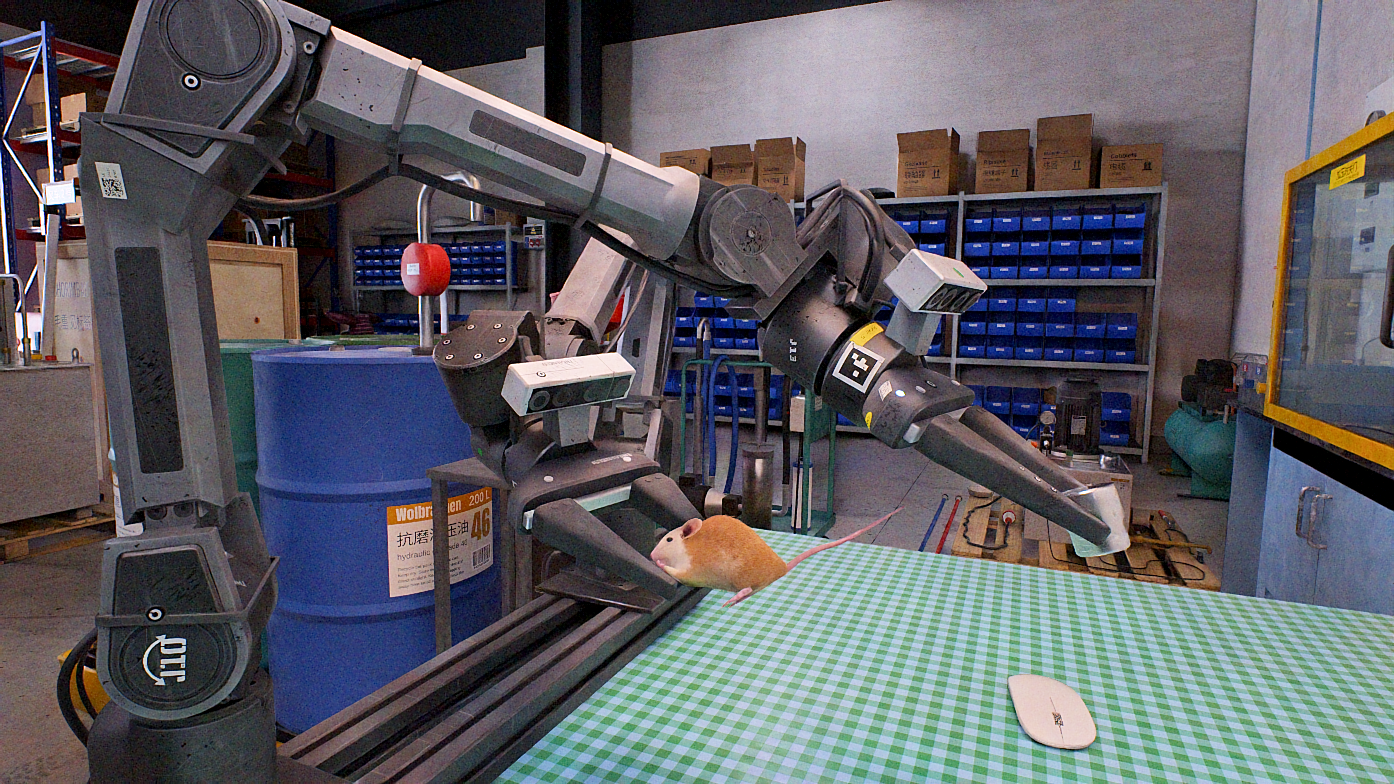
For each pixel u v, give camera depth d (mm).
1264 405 2101
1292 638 760
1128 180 5646
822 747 562
